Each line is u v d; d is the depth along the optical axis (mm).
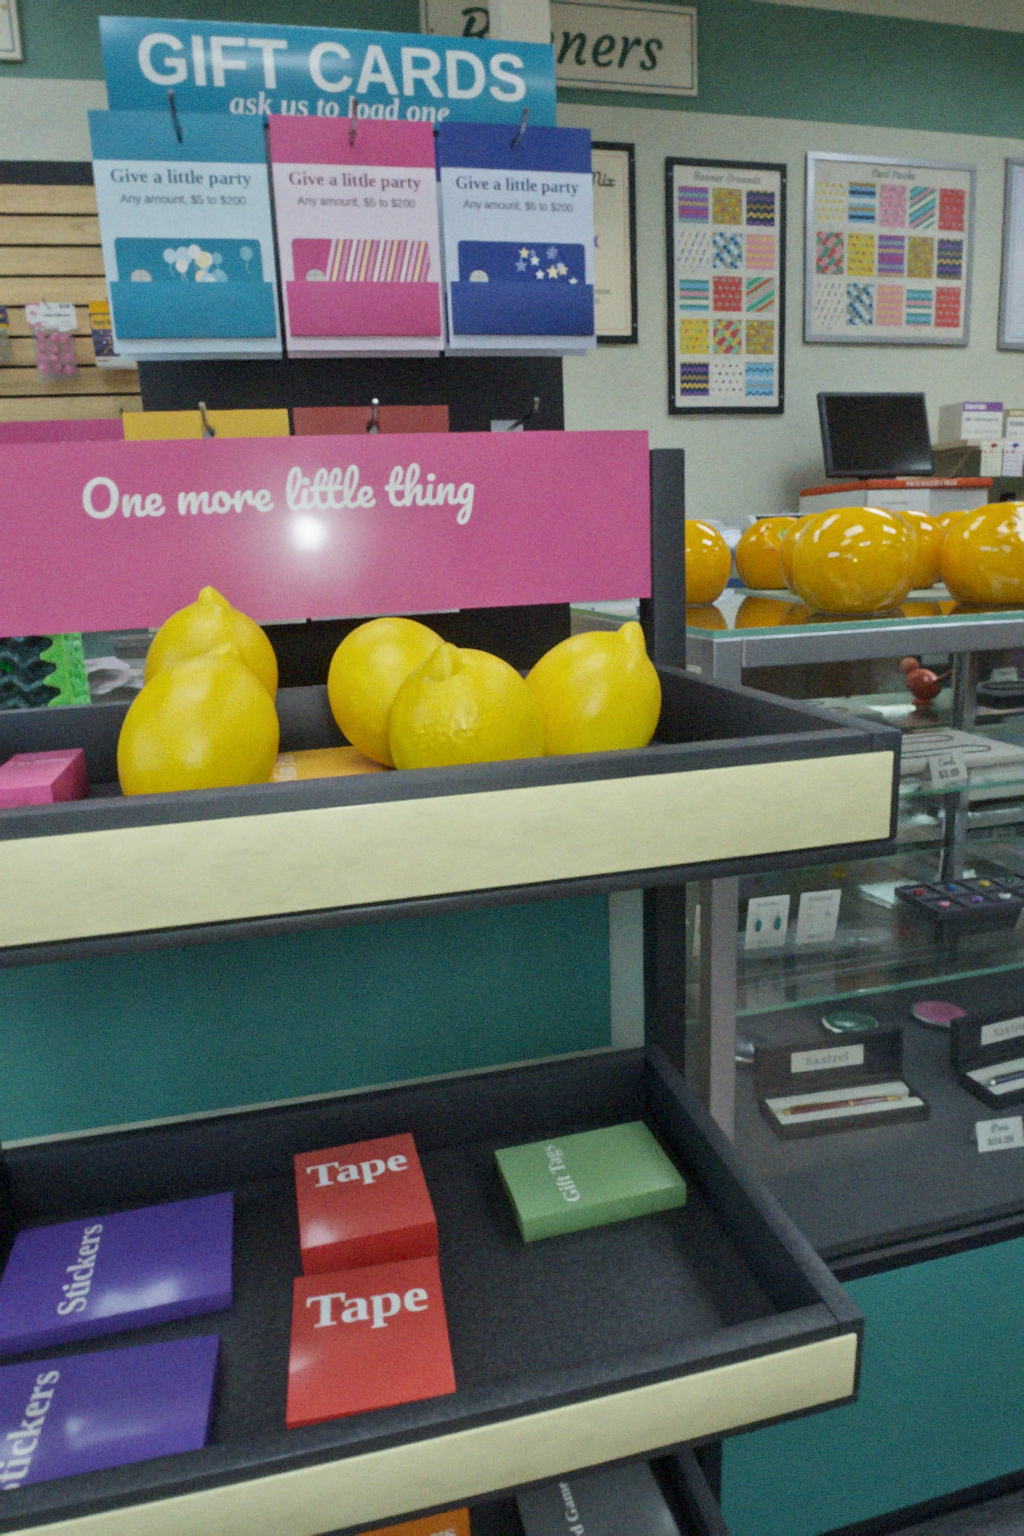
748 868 307
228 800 263
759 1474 819
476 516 488
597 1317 419
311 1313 393
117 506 447
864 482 2633
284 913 275
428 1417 330
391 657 383
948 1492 886
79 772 418
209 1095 707
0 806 331
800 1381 362
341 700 389
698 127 2735
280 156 553
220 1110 708
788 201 2843
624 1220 480
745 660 641
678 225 2776
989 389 3136
